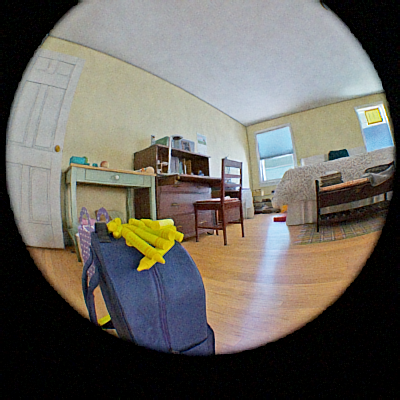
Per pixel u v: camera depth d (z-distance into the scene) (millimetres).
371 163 1432
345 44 1543
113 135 1992
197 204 1986
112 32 1611
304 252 1049
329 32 1458
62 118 1306
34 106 1041
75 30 1330
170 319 177
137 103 2346
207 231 2233
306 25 1494
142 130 2355
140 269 191
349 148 3126
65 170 1304
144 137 2364
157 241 235
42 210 1014
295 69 2497
